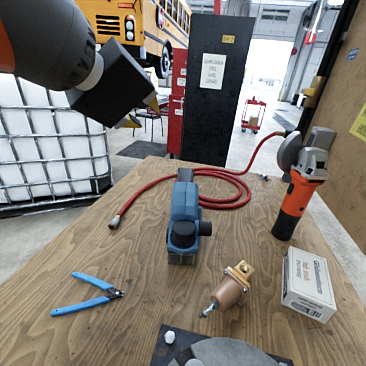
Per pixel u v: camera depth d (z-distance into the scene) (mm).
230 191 781
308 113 715
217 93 1906
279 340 338
